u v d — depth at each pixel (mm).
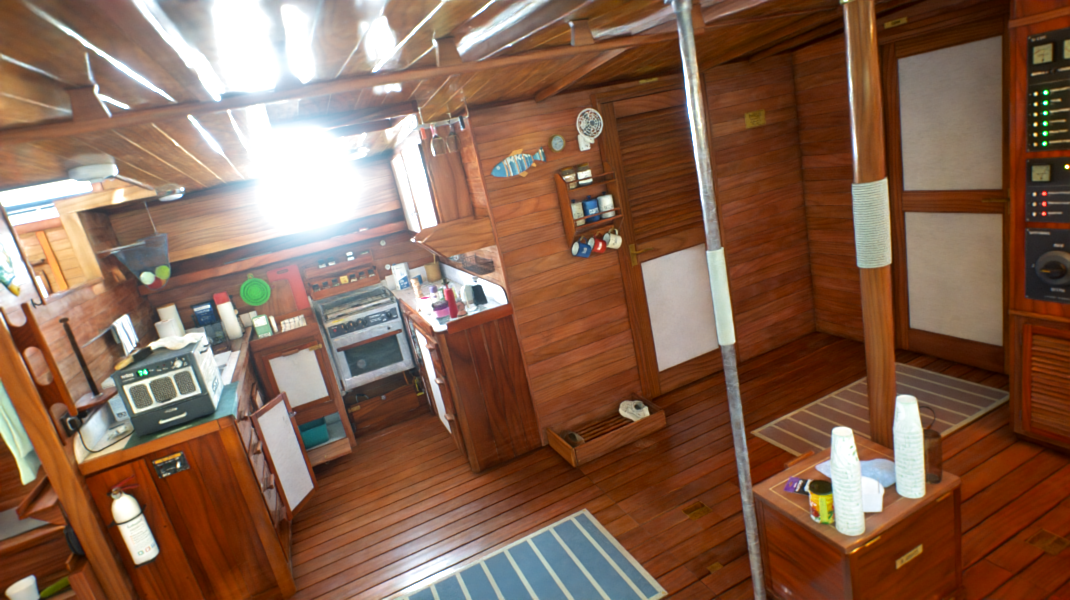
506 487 3241
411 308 3715
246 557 2621
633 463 3208
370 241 4524
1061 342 2397
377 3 992
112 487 2297
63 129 1199
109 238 3572
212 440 2489
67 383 2431
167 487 2447
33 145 1797
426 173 3374
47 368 2305
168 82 1344
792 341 4327
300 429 4235
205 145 2427
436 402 3919
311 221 4178
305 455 3378
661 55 2934
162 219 3809
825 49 3675
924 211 3431
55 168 2181
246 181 3948
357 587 2695
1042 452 2610
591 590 2375
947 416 3015
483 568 2636
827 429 3128
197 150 2490
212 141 2392
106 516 2362
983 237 3183
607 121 3433
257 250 4209
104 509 2355
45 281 3712
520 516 2958
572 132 3351
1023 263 2456
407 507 3262
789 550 1964
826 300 4247
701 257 3882
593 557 2557
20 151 1831
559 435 3633
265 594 2673
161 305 4024
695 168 3752
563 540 2707
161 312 3905
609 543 2622
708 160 1660
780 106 3940
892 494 1876
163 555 2470
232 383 2923
